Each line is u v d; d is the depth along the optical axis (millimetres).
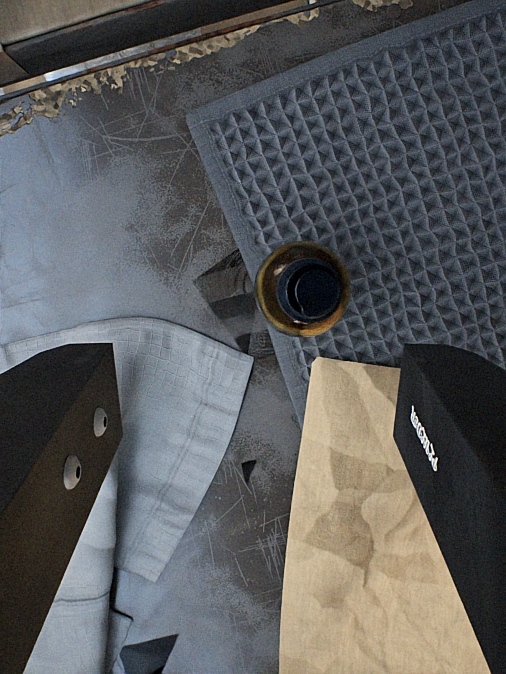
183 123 270
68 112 270
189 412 285
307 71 264
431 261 275
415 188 270
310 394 279
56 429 87
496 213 272
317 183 271
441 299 277
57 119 270
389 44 263
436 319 278
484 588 77
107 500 272
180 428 286
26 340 282
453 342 279
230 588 299
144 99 269
